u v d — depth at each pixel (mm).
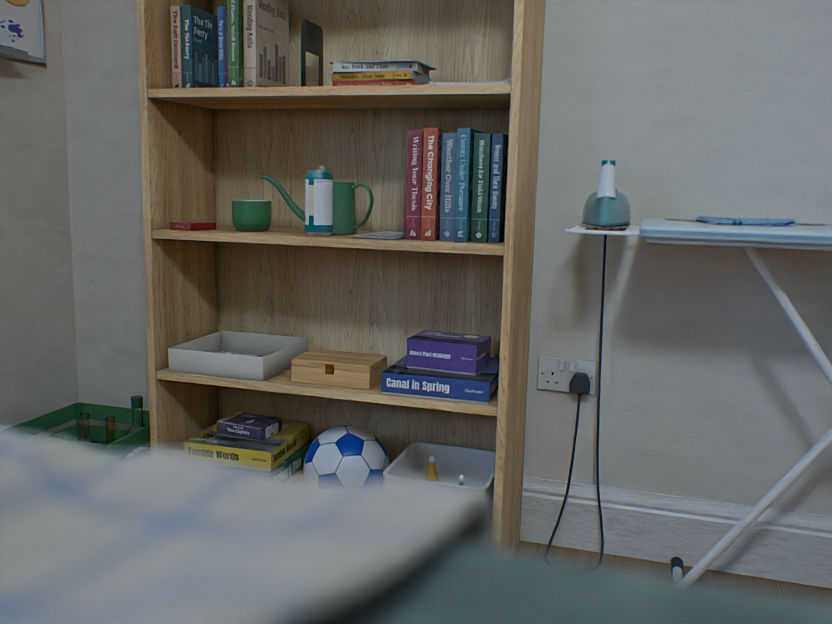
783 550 1832
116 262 2282
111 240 2276
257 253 2111
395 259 1998
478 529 402
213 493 385
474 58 1865
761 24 1701
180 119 1943
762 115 1726
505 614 301
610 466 1942
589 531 1963
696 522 1882
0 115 2036
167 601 234
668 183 1805
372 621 294
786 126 1716
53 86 2207
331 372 1817
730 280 1796
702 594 319
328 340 2087
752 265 1778
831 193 1709
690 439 1875
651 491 1921
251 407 2187
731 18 1716
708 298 1816
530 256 1850
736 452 1848
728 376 1828
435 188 1692
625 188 1834
